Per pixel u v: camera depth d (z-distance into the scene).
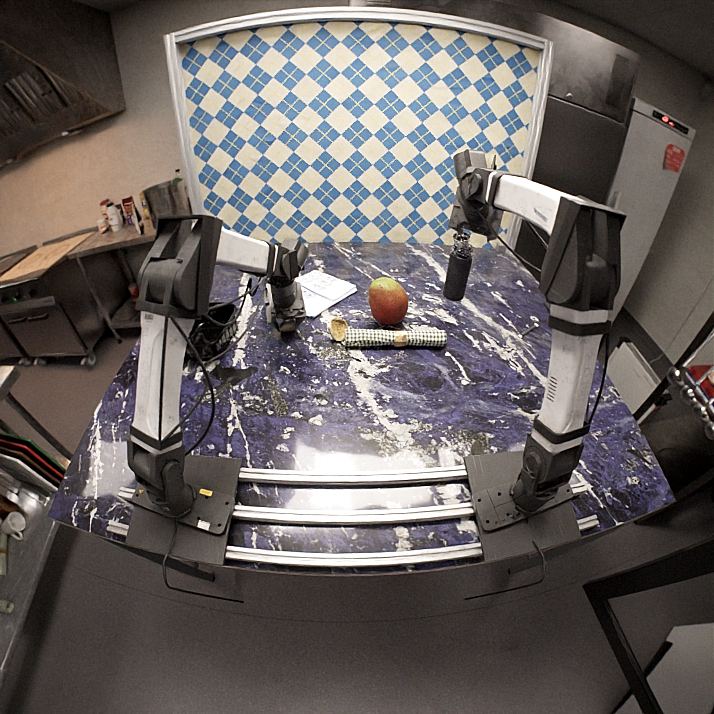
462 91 0.809
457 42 0.678
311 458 0.552
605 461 0.514
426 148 0.977
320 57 0.733
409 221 1.194
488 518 0.427
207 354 0.711
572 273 0.276
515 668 0.742
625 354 1.632
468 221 0.609
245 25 0.602
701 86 0.998
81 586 0.870
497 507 0.439
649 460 0.497
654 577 0.433
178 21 1.018
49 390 1.750
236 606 0.965
